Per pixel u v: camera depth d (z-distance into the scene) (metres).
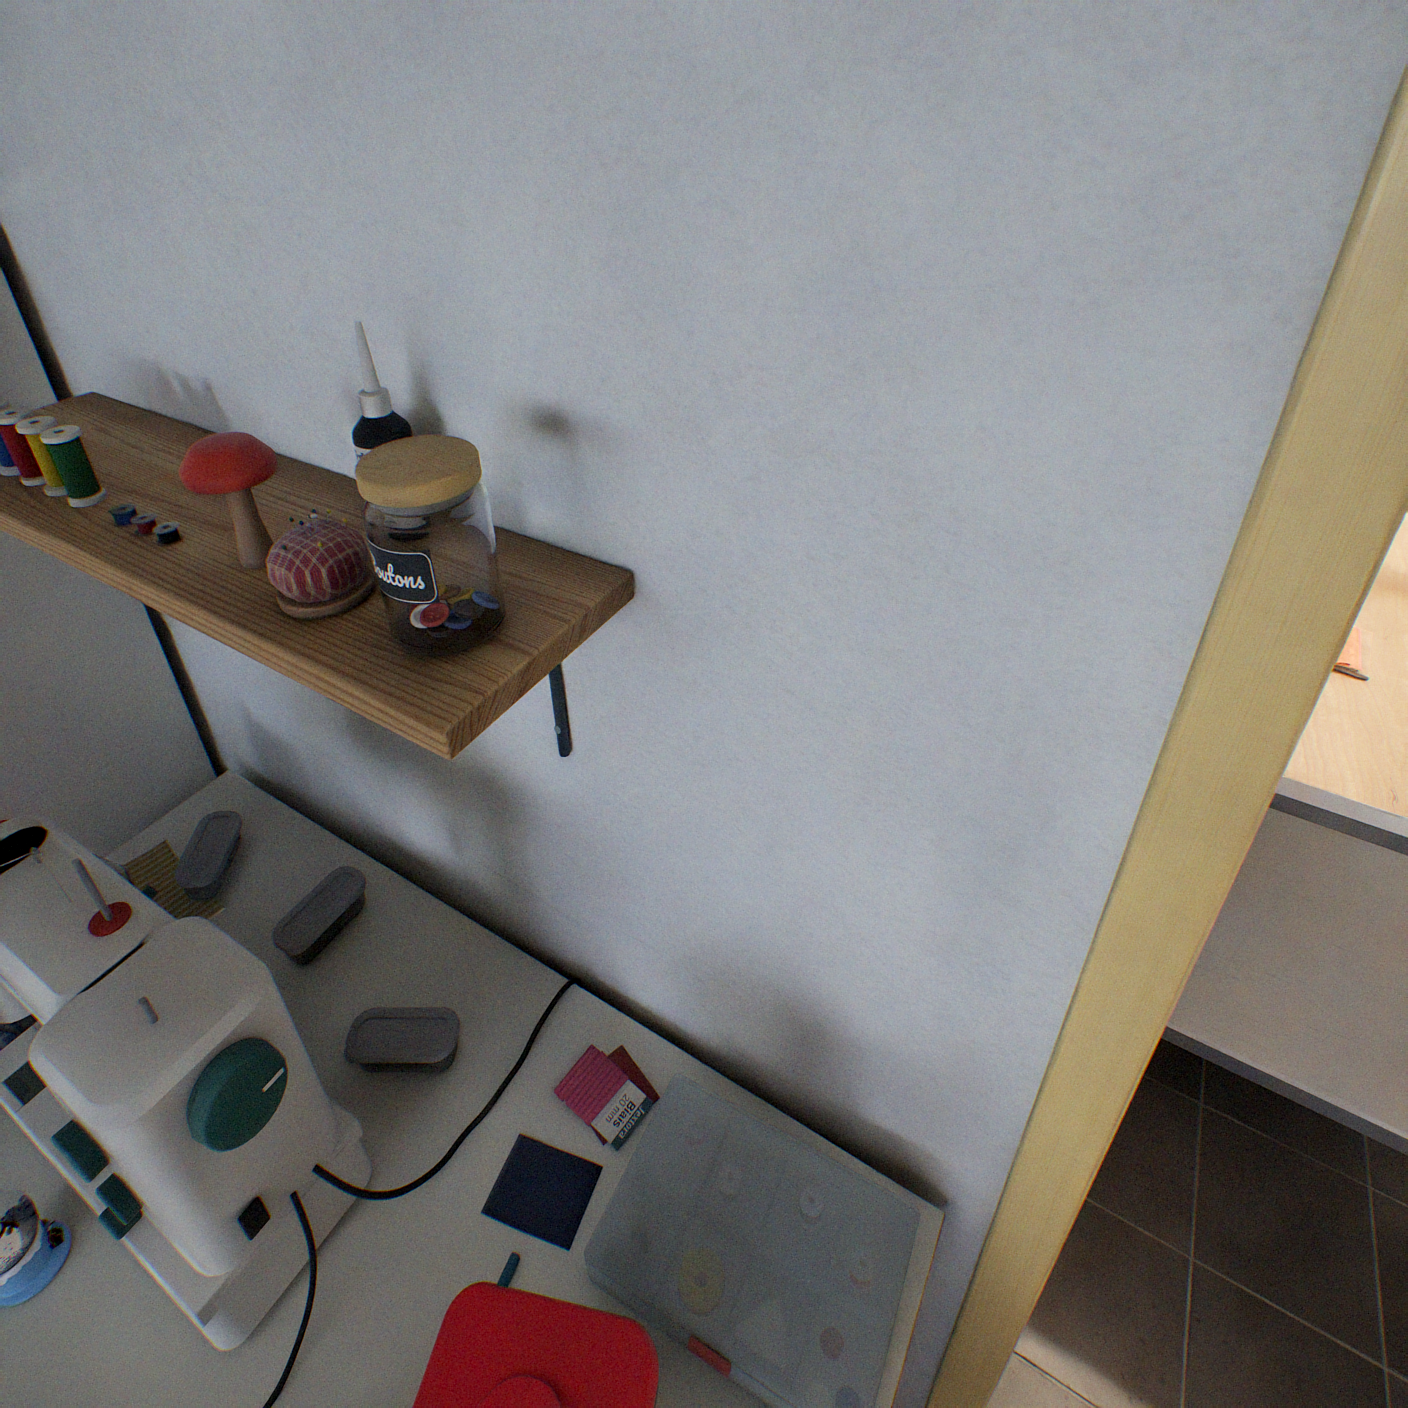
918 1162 0.812
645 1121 0.857
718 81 0.447
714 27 0.435
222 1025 0.608
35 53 0.751
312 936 0.980
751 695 0.643
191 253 0.764
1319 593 0.394
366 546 0.620
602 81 0.481
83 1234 0.779
